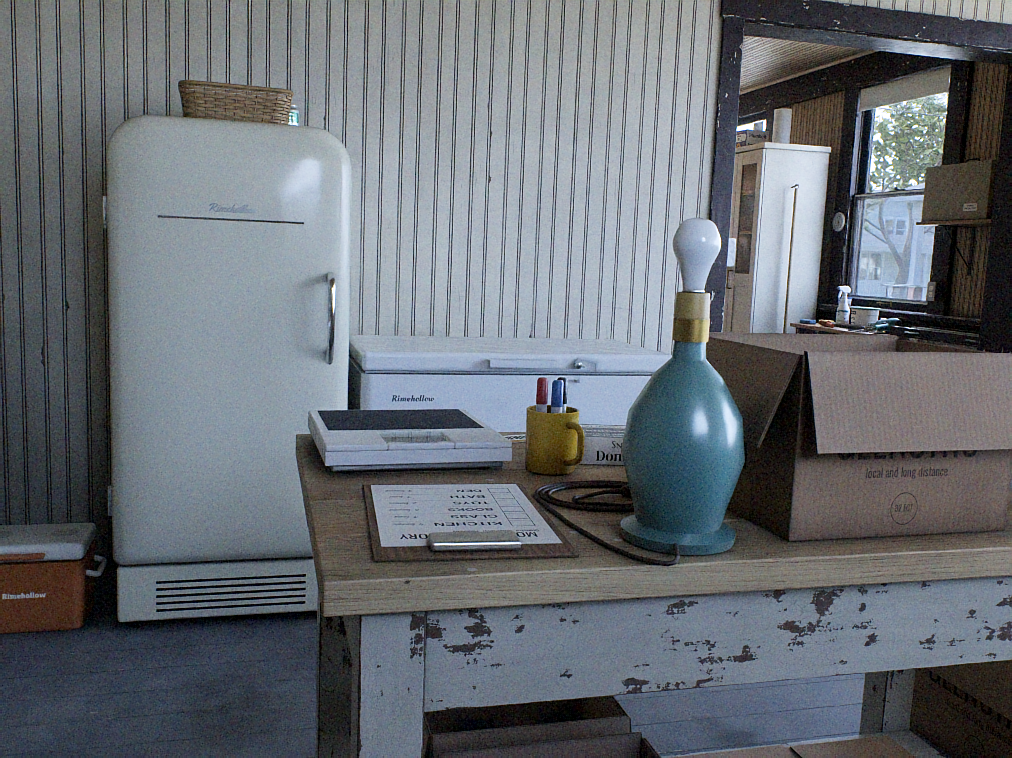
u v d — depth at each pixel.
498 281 3.559
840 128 6.532
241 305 2.670
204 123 2.597
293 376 2.736
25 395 3.190
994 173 4.831
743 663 1.080
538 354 2.960
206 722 2.264
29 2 3.027
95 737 2.175
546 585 0.972
